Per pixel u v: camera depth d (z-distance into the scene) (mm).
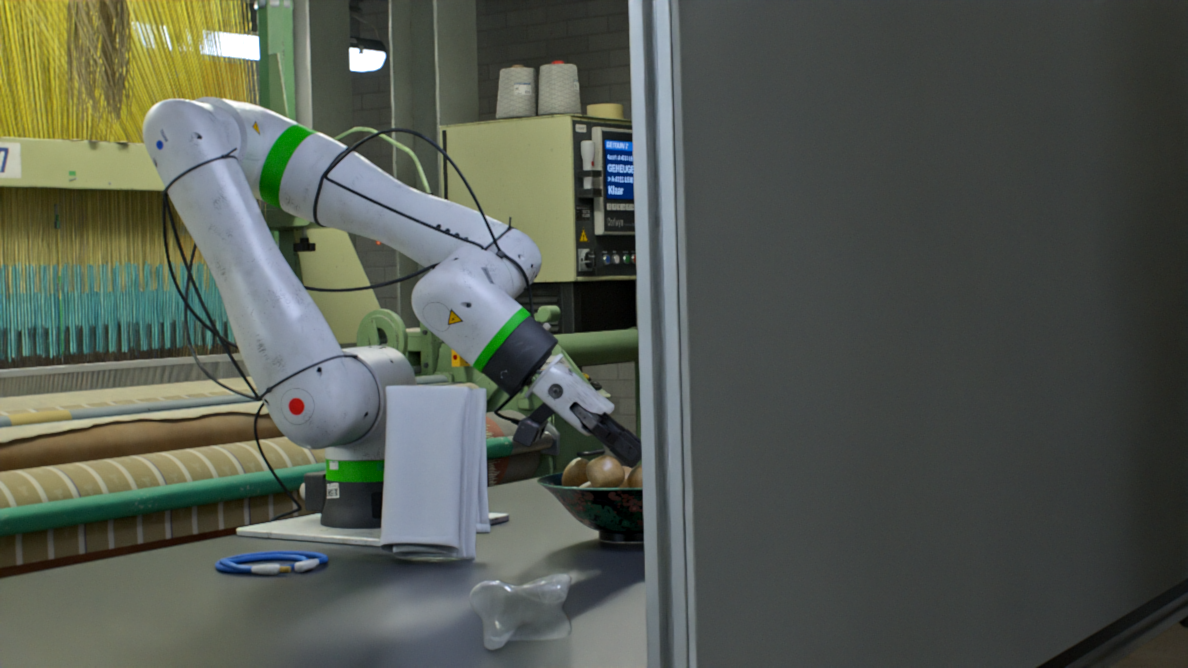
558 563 2247
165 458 3304
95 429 3300
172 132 2419
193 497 3227
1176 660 5393
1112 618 1767
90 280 3895
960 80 1443
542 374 2395
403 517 2287
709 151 1100
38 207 3784
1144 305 1865
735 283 1127
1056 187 1635
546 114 5388
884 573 1312
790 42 1193
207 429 3507
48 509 2968
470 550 2303
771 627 1163
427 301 2394
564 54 7926
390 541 2267
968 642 1448
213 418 3536
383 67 8524
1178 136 1981
